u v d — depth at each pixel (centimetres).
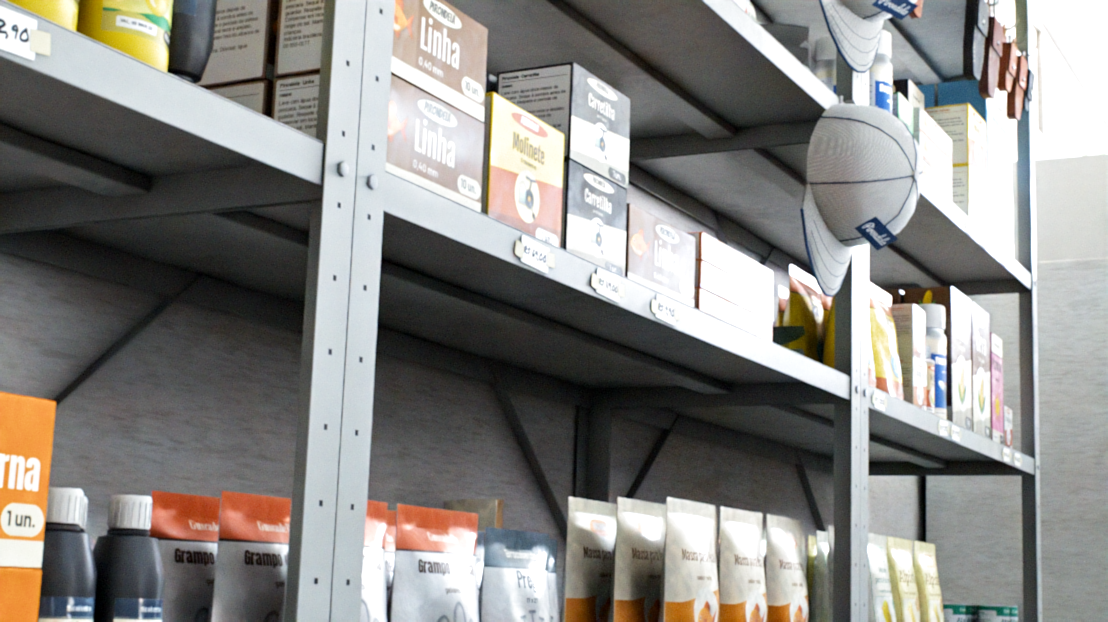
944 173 265.4
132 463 148.0
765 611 183.5
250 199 114.7
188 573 116.9
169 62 102.4
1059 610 363.9
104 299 145.9
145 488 149.3
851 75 220.7
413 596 121.8
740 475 282.7
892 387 234.0
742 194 263.2
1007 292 321.9
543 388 217.3
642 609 168.3
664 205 259.1
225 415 160.0
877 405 219.9
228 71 123.5
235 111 100.7
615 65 198.0
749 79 205.5
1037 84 552.7
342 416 108.6
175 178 118.3
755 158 237.0
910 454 298.3
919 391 244.7
